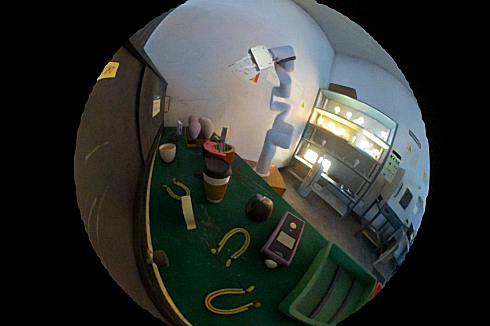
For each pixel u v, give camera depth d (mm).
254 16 345
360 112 1190
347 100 1173
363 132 1139
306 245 218
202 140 502
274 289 119
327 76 1410
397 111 503
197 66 544
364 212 1266
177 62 434
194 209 232
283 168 2247
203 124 559
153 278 58
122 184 91
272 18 394
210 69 615
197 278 109
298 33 617
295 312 50
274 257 158
